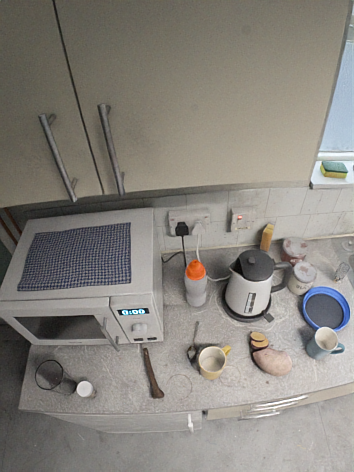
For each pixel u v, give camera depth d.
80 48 0.328
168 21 0.314
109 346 0.868
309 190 0.949
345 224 1.103
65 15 0.291
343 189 0.955
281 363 0.734
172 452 1.318
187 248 1.135
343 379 0.746
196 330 0.895
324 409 1.413
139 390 0.769
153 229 0.864
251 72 0.374
